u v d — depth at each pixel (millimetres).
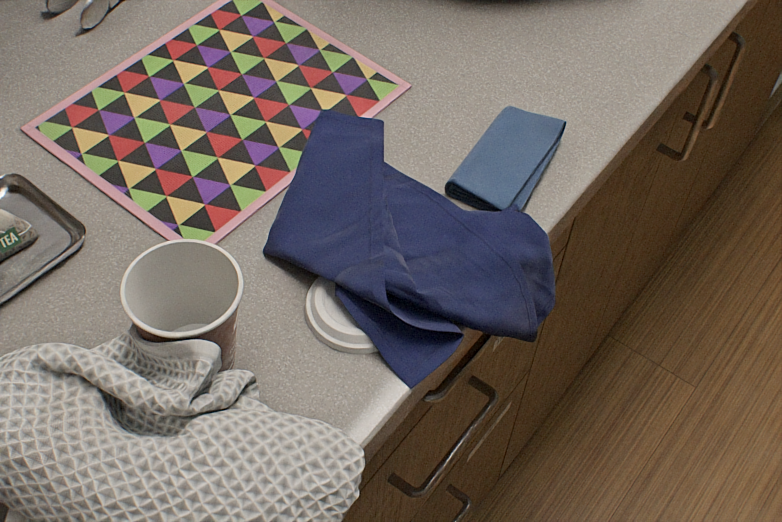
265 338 774
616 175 1165
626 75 975
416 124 920
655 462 1758
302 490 667
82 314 777
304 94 929
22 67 934
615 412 1812
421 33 994
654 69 983
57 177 857
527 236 837
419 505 1199
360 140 893
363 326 766
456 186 860
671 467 1754
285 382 752
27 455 633
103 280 797
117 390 661
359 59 962
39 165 864
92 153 871
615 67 981
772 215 2114
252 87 931
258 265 815
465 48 985
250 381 729
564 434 1780
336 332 768
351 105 925
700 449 1778
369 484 957
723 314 1955
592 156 909
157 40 961
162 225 829
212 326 669
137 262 697
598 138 923
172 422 669
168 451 649
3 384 655
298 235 810
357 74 949
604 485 1726
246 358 763
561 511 1693
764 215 2113
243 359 762
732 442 1790
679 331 1925
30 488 638
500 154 882
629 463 1754
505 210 841
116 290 793
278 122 906
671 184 1525
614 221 1299
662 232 1705
